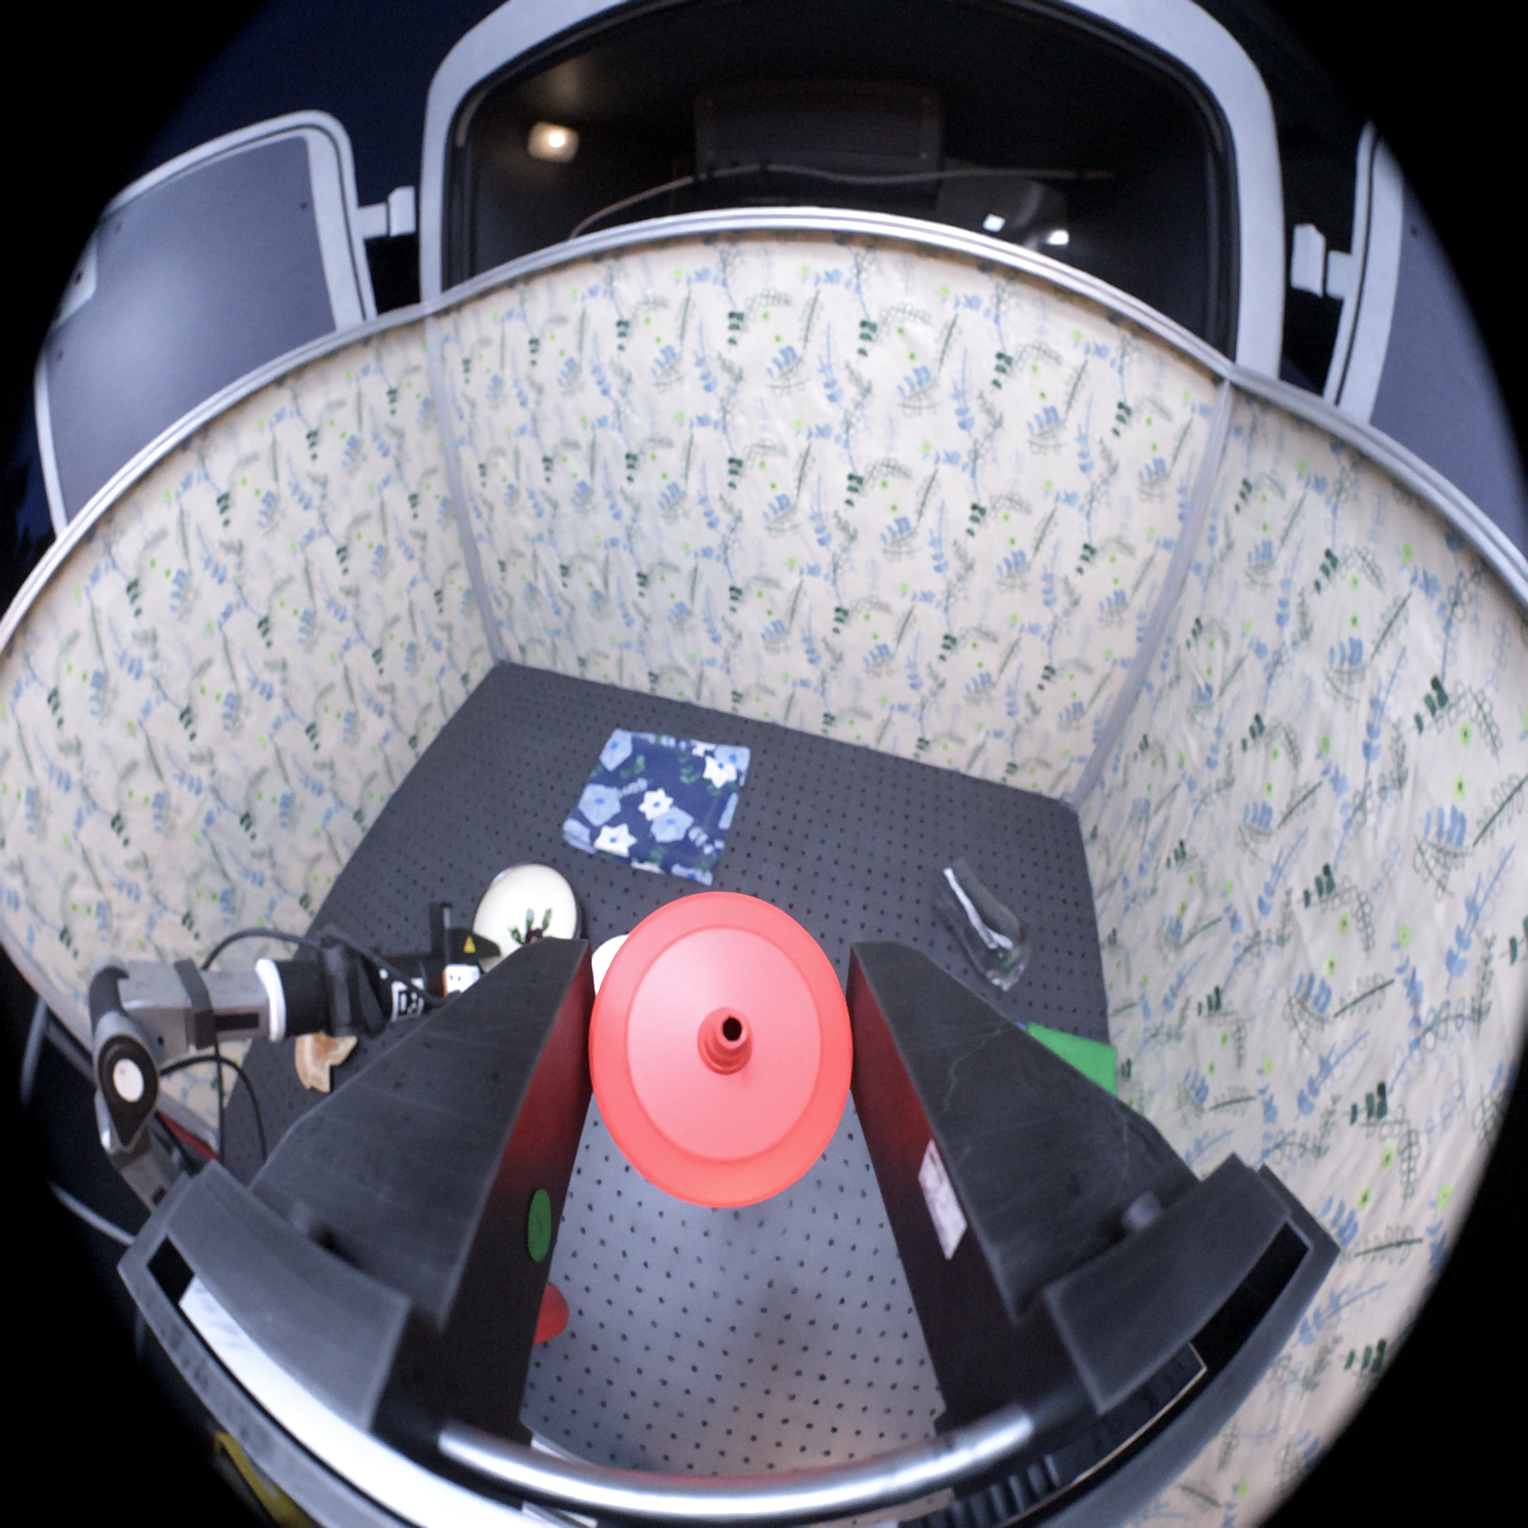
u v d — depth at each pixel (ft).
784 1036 0.250
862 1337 0.961
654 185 3.364
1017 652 2.038
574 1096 0.233
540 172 2.108
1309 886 0.645
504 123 1.535
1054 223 2.981
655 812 2.273
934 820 2.326
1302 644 0.741
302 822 1.619
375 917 1.781
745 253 1.379
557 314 1.645
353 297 1.510
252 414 0.875
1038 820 2.328
